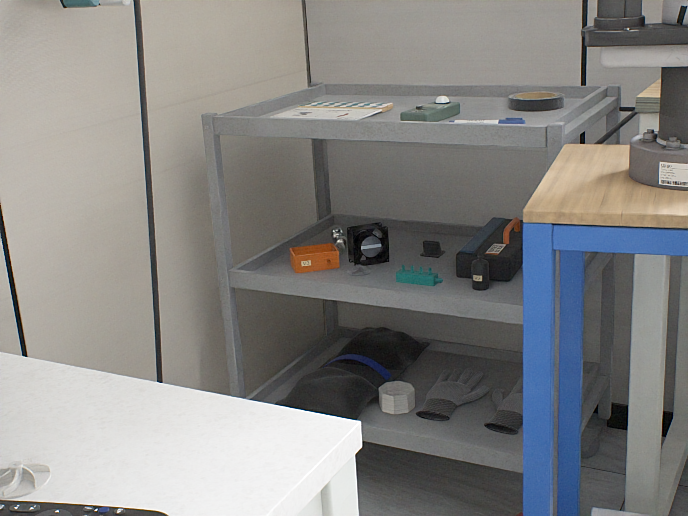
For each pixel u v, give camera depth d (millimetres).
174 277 1969
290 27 2286
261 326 2294
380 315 2499
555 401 1675
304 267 1969
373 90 2152
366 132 1692
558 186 1184
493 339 2363
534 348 1139
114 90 1754
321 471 746
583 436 2122
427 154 2295
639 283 1520
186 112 1953
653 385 1560
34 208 1605
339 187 2440
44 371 943
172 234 1949
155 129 1870
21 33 1544
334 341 2370
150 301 1905
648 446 1597
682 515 1916
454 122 1618
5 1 1509
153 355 1930
